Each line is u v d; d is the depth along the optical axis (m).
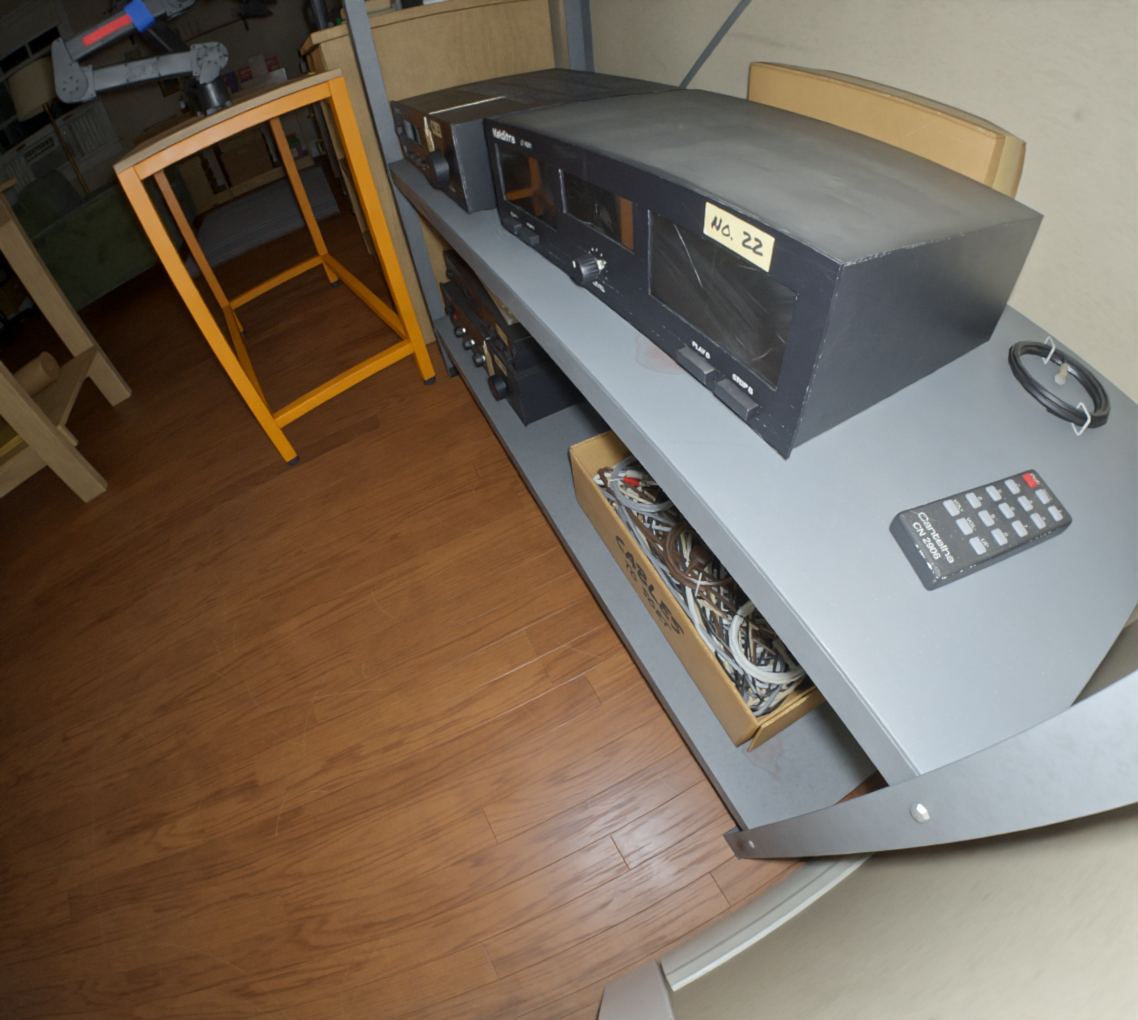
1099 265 0.313
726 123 0.361
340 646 0.825
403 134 0.720
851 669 0.223
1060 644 0.212
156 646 0.838
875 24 0.371
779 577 0.256
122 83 0.507
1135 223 0.262
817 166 0.283
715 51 0.585
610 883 0.591
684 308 0.326
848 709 0.231
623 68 0.779
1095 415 0.289
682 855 0.606
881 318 0.241
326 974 0.514
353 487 1.043
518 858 0.618
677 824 0.632
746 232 0.227
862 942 0.277
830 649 0.231
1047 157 0.306
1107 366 0.348
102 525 1.057
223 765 0.699
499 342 0.798
